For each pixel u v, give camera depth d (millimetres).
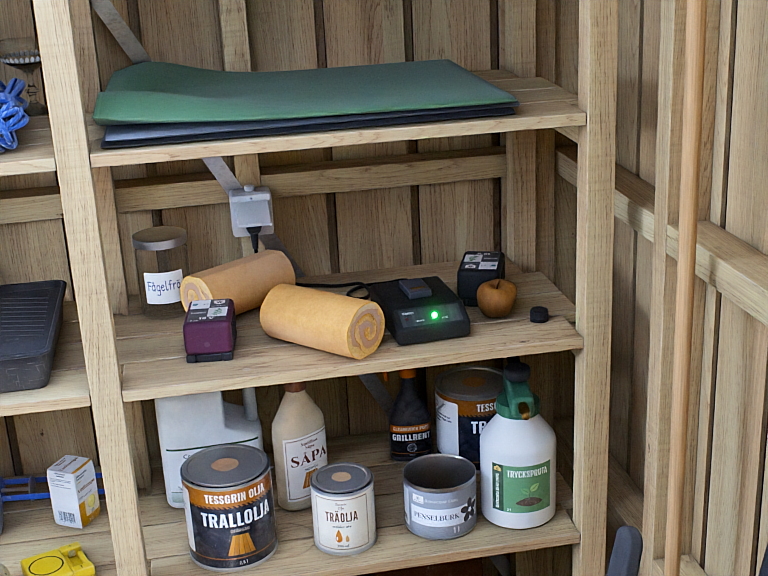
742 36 1537
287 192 2095
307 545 1938
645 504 1888
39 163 1566
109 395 1694
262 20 2052
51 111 1544
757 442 1619
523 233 2155
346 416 2371
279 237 2193
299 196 2173
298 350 1814
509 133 2107
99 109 1592
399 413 2166
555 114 1683
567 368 2351
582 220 1759
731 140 1601
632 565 1319
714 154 1659
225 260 2189
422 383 2377
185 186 2057
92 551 1949
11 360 1688
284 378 1739
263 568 1878
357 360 1766
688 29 1418
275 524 1930
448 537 1929
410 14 2119
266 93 1794
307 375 1744
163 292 1951
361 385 2329
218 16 2036
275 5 2048
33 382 1711
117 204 2046
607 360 1828
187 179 2075
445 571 2224
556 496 2050
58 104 1542
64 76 1532
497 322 1887
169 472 2042
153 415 2268
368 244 2231
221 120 1599
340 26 2081
